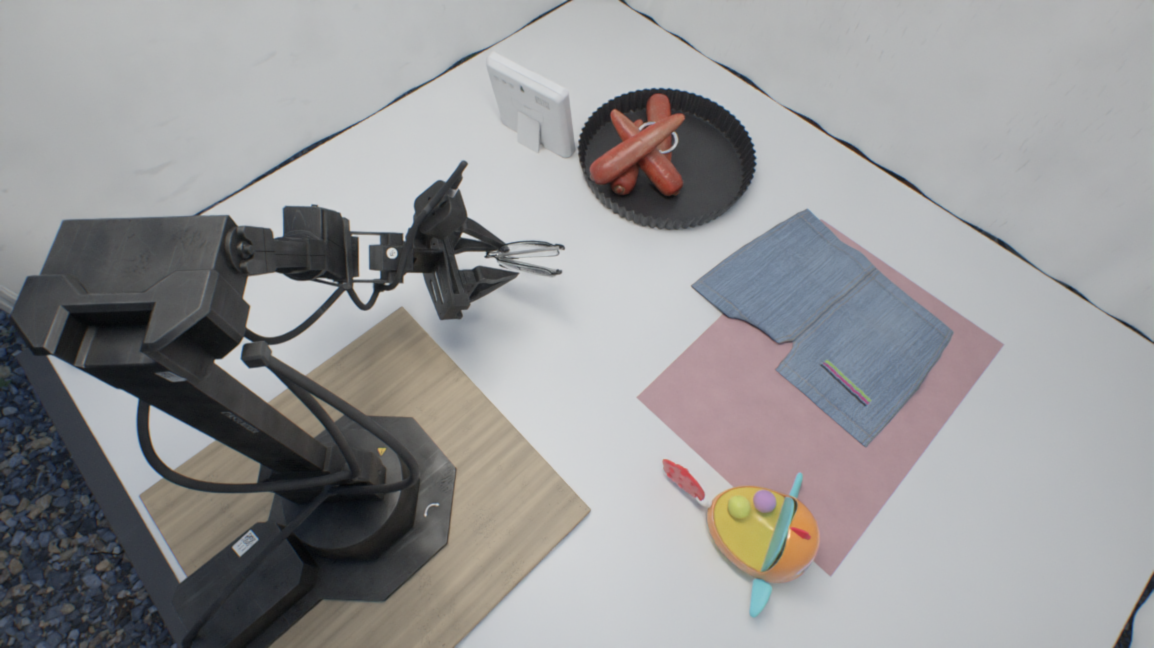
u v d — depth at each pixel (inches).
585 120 39.28
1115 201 29.23
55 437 59.81
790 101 39.64
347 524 23.39
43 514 56.33
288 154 37.19
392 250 24.70
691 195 36.27
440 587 25.29
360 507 23.71
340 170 36.93
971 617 25.41
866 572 26.20
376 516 23.55
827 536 26.89
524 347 31.25
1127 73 26.02
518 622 25.08
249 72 32.05
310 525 23.36
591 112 39.65
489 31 41.75
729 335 31.73
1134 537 27.07
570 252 34.20
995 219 34.42
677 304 32.63
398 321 31.40
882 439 29.10
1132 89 26.28
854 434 29.08
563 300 32.65
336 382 29.70
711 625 25.12
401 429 28.22
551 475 27.62
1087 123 28.26
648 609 25.38
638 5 44.46
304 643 24.23
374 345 30.71
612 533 26.84
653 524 27.05
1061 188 30.94
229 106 32.43
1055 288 33.44
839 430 29.29
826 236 34.73
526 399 29.86
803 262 33.76
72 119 27.62
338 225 22.37
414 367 30.14
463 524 26.53
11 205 28.07
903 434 29.23
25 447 59.20
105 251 12.32
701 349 31.31
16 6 23.61
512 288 32.98
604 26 43.94
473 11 39.80
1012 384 30.60
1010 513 27.50
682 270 33.70
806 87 38.20
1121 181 28.60
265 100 33.76
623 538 26.75
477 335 31.55
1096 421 29.70
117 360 11.83
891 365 30.40
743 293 32.44
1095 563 26.51
